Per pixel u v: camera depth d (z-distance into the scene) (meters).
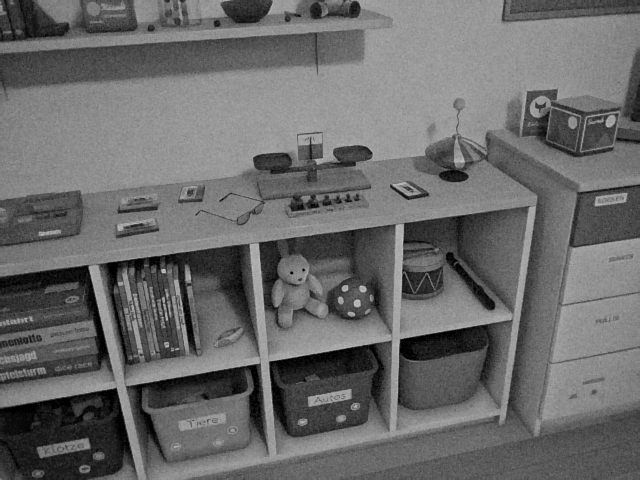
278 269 1.704
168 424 1.667
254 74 1.665
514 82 1.860
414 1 1.680
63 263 1.353
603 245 1.585
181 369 1.560
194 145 1.713
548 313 1.709
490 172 1.732
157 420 1.653
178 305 1.540
